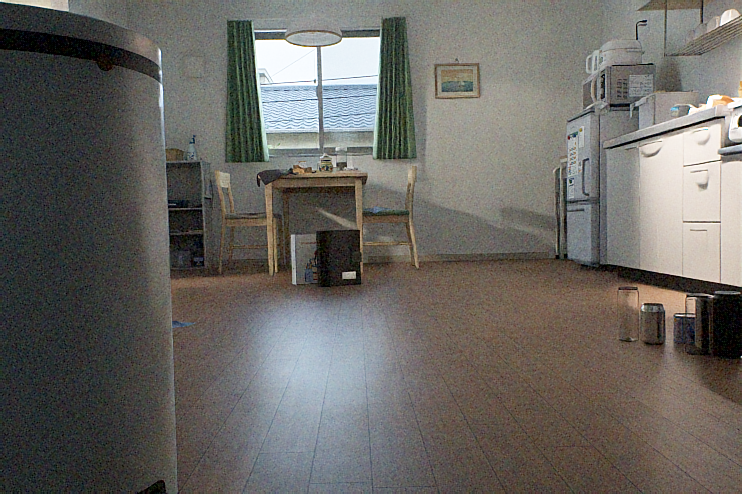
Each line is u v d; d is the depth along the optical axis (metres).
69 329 0.669
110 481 0.701
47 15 0.650
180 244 5.642
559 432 1.145
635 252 3.493
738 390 1.394
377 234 5.676
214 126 5.614
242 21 5.453
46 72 0.650
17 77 0.639
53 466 0.665
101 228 0.689
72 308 0.670
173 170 5.610
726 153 2.617
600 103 4.298
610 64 4.356
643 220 3.389
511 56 5.614
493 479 0.947
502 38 5.605
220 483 0.956
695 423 1.182
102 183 0.689
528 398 1.359
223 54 5.585
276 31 5.613
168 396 0.792
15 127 0.640
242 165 5.633
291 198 5.652
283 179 4.500
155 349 0.759
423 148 5.644
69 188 0.665
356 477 0.965
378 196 5.660
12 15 0.635
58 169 0.659
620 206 3.674
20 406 0.651
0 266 0.640
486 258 5.689
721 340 1.691
